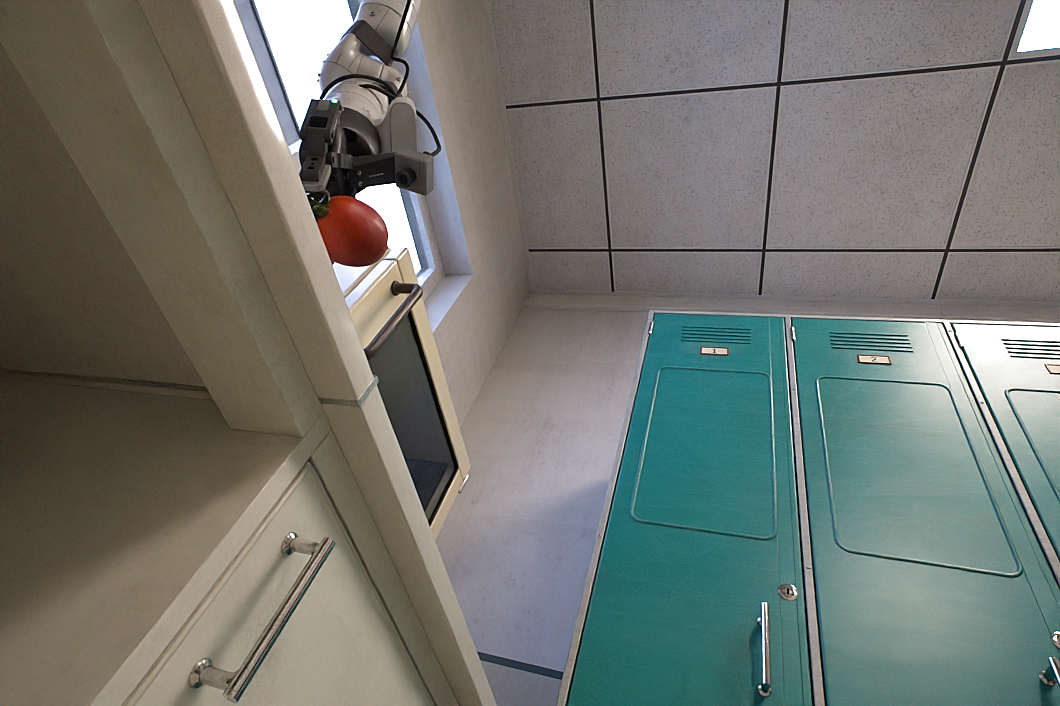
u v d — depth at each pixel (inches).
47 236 17.17
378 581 21.68
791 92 76.45
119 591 13.90
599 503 67.58
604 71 81.66
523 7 79.86
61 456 18.50
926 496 37.53
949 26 67.94
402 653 23.67
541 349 93.34
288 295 15.65
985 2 65.88
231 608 15.06
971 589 32.53
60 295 18.74
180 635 13.65
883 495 38.08
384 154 22.54
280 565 16.69
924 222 80.93
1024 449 39.24
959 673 29.40
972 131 73.20
